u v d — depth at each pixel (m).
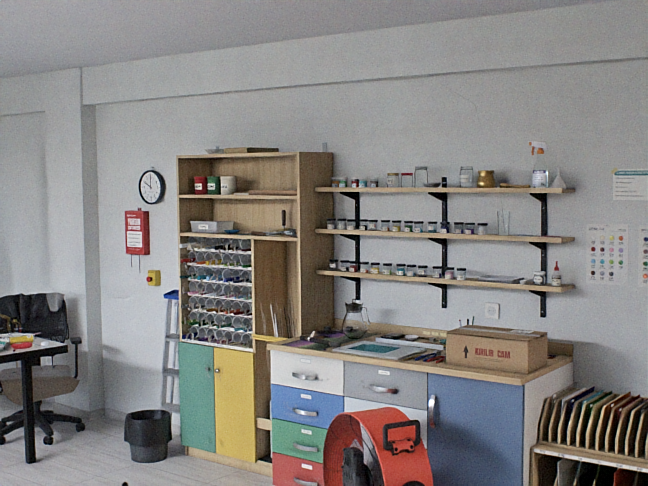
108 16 4.432
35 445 6.037
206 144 5.942
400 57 4.857
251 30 4.935
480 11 4.404
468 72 4.698
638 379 4.300
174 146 6.127
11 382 5.998
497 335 4.192
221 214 5.868
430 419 4.279
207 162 5.853
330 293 5.339
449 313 4.913
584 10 4.221
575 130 4.409
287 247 5.548
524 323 4.646
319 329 5.266
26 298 6.460
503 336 4.165
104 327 6.715
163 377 6.134
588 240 4.403
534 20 4.377
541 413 4.189
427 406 4.329
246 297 5.343
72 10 4.251
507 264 4.682
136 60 6.134
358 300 5.278
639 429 3.891
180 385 5.739
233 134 5.789
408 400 4.389
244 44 5.466
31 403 5.629
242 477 5.384
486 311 4.762
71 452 5.884
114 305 6.626
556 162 4.481
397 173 4.930
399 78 4.976
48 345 5.676
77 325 6.687
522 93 4.566
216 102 5.862
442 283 4.710
